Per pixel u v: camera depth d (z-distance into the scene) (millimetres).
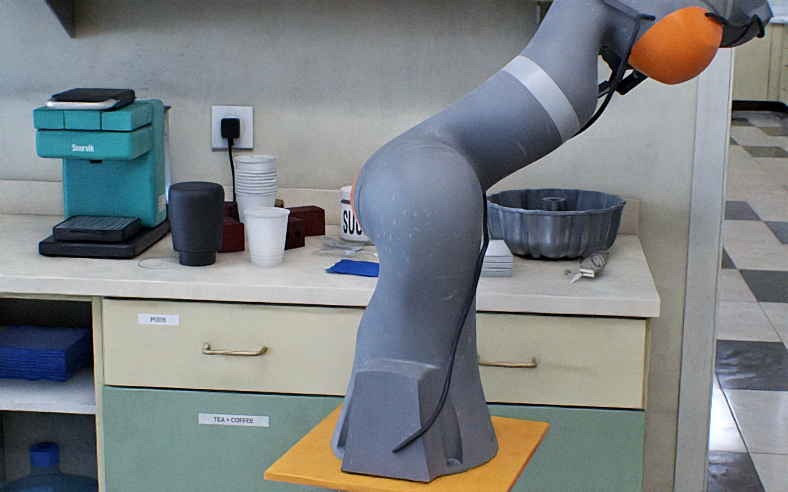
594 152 2677
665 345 2746
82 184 2529
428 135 1901
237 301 2290
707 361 2739
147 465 2349
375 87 2693
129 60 2730
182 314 2284
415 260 1806
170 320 2288
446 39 2659
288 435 2312
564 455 2271
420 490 1815
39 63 2749
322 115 2715
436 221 1792
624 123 2660
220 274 2316
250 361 2290
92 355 2638
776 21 12504
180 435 2332
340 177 2738
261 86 2714
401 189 1801
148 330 2296
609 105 2655
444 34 2657
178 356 2301
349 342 2266
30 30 2736
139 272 2323
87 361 2614
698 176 2662
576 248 2426
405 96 2690
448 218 1796
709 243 2688
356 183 1898
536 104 1851
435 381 1863
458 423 1883
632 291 2239
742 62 12632
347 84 2697
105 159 2385
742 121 11969
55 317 2850
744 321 5483
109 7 2711
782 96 12471
